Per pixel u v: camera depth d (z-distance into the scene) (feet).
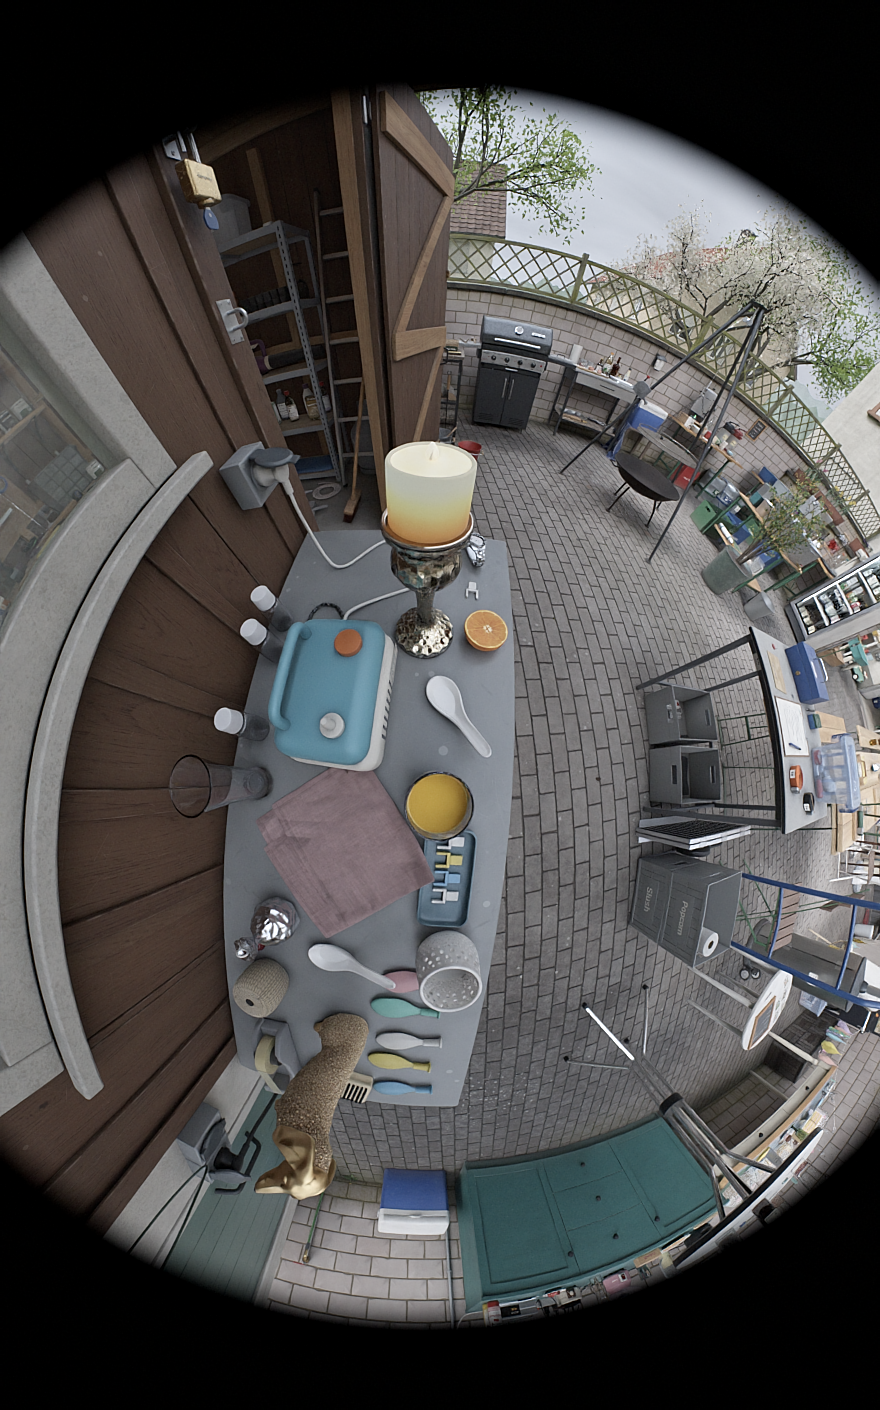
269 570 1.320
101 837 0.447
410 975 0.874
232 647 1.132
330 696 0.844
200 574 0.828
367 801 1.109
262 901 0.972
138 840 0.592
